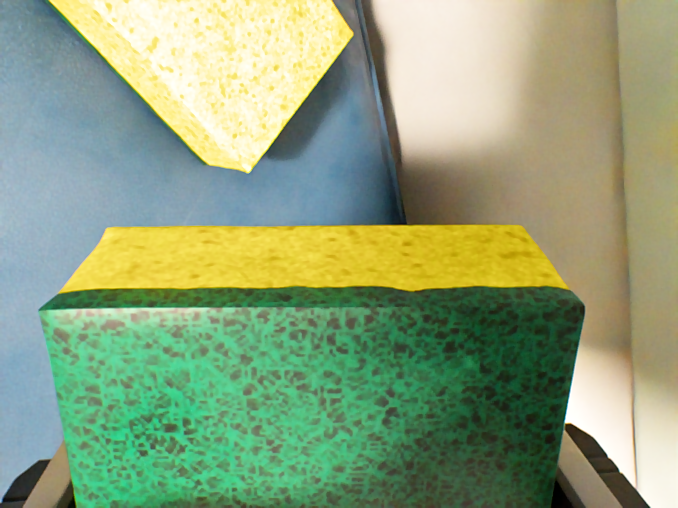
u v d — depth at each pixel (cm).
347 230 10.7
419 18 31.5
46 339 8.3
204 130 21.2
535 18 27.3
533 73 28.5
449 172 34.8
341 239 10.4
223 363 8.4
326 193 29.1
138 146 22.7
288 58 22.6
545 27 27.1
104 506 9.3
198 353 8.4
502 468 9.2
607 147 27.7
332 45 23.9
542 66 28.1
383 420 8.8
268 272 9.1
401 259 9.7
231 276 9.0
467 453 9.1
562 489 9.5
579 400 35.8
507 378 8.6
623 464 35.7
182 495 9.2
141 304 8.2
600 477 10.4
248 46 21.4
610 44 25.6
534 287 8.7
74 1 18.4
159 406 8.6
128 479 9.1
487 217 34.4
